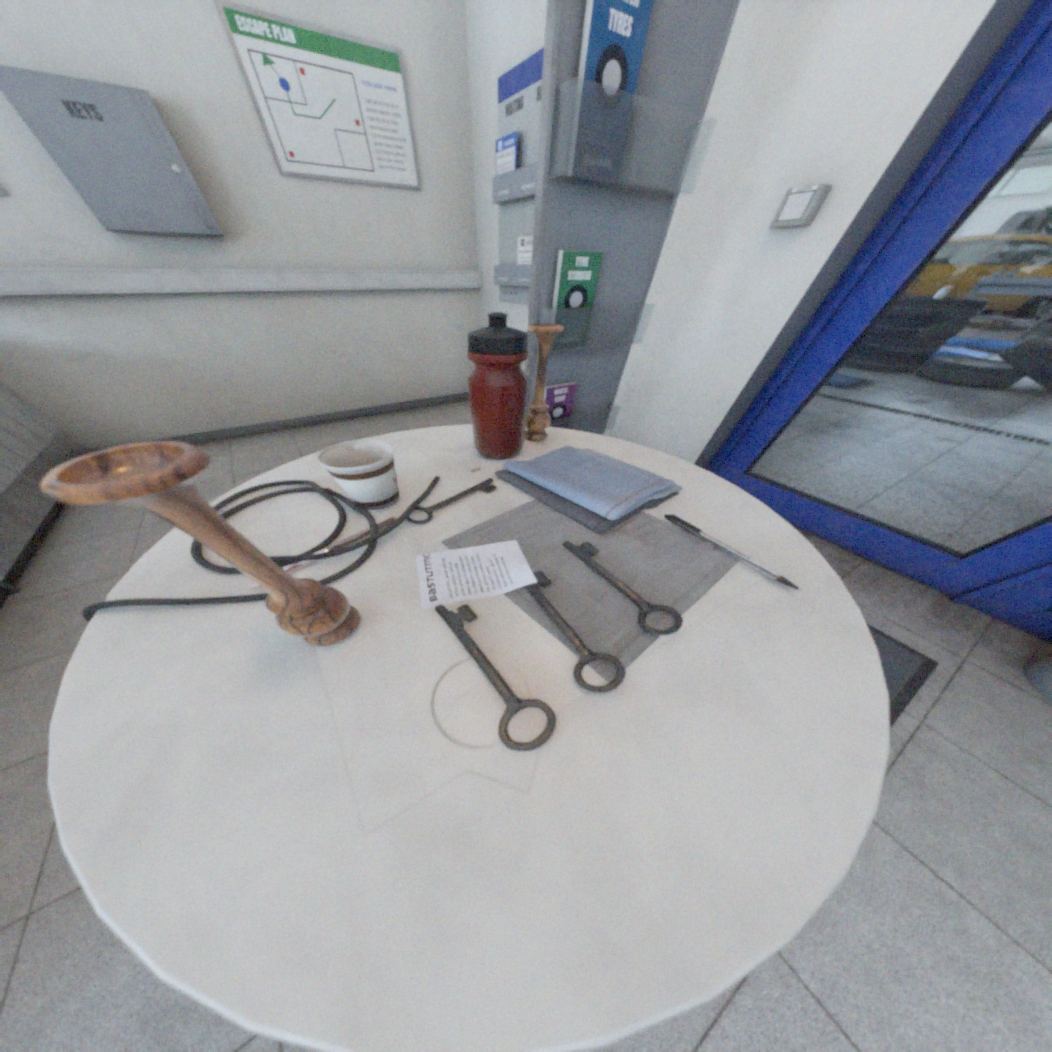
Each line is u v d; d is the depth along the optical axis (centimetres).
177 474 10.7
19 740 72.5
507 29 120.7
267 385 190.1
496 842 15.5
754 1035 45.2
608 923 13.6
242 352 173.8
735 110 85.0
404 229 169.1
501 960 12.8
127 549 121.6
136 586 27.6
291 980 12.4
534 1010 12.0
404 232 170.0
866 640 24.1
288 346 181.5
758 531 34.1
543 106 47.7
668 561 30.2
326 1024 11.7
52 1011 46.2
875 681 21.7
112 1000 46.9
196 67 112.3
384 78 131.7
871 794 17.0
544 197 55.1
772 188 86.2
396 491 36.7
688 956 12.9
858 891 55.7
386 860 15.0
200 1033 45.0
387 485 34.3
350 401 219.7
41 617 97.8
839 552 123.1
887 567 117.1
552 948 13.1
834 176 77.4
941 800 65.4
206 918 13.6
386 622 25.0
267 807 16.4
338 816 16.2
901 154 70.6
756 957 12.9
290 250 154.9
